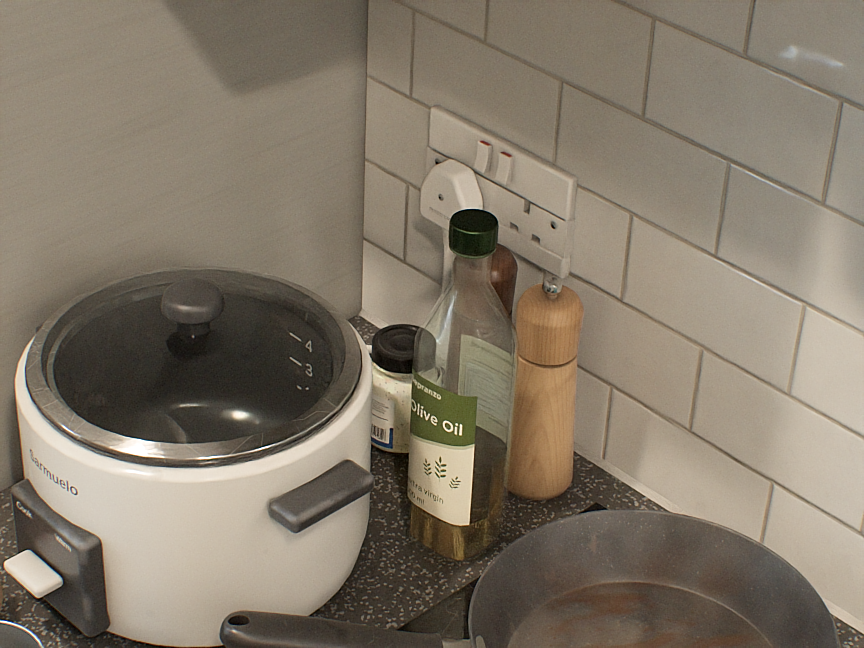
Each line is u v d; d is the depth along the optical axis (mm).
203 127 1370
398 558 1340
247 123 1401
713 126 1225
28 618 1275
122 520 1174
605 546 1307
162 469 1152
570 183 1334
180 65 1327
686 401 1343
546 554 1291
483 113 1386
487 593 1244
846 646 1284
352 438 1216
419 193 1478
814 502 1288
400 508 1386
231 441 1160
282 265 1499
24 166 1267
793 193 1197
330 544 1239
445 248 1440
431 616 1283
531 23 1313
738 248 1250
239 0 1340
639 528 1308
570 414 1370
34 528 1221
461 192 1393
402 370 1395
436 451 1289
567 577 1301
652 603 1295
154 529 1172
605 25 1262
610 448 1425
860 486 1251
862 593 1287
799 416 1267
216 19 1333
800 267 1216
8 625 1118
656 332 1339
